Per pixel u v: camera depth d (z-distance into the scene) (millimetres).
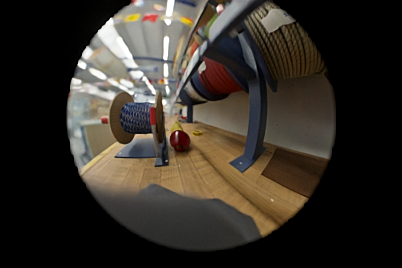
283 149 169
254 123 163
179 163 171
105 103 2359
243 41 144
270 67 102
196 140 347
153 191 51
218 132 491
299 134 129
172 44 3350
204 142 324
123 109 154
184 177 124
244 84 185
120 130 146
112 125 110
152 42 2763
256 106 156
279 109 214
